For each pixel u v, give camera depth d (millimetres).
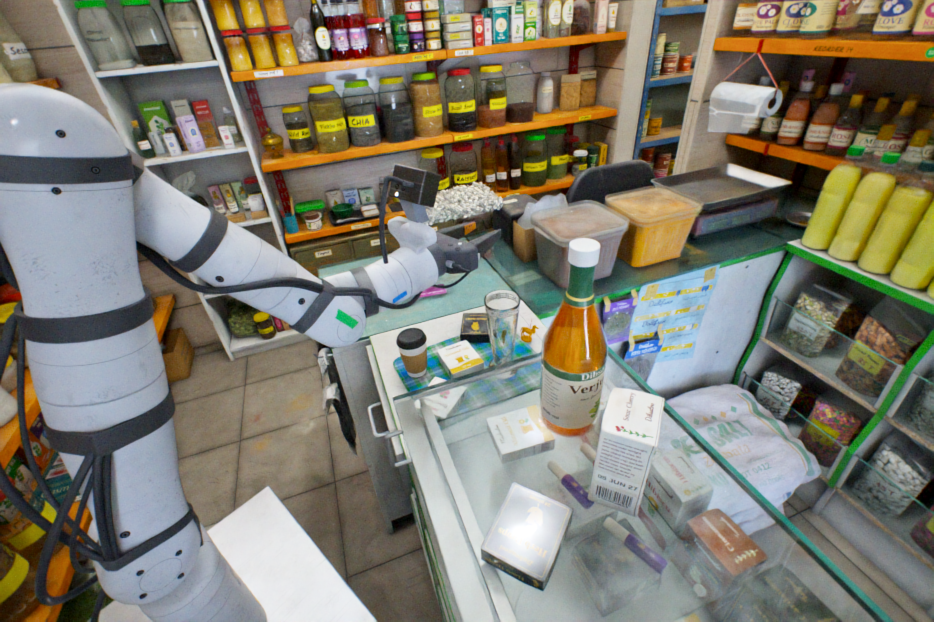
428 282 650
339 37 1910
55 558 1227
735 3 1421
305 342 2622
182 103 2006
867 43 1084
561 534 482
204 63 1783
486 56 2423
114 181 319
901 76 1339
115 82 1862
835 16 1228
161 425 409
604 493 522
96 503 379
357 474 1839
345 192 2462
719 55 1500
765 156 1801
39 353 336
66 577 1192
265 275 456
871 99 1424
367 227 2385
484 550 474
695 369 1594
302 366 2440
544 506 510
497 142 2705
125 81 1946
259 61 1864
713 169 1561
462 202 1337
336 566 1531
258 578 718
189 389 2345
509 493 527
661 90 2914
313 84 2207
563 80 2531
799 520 1553
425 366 960
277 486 1813
